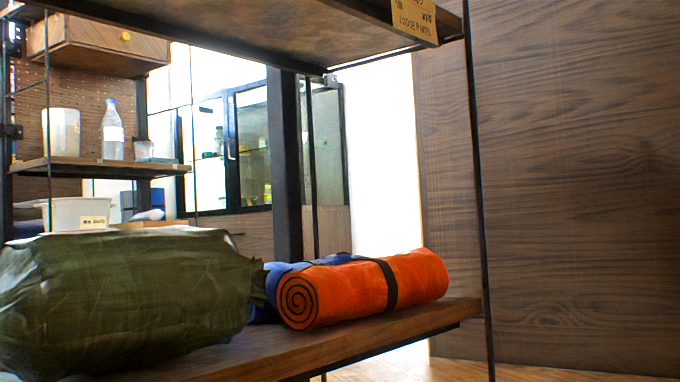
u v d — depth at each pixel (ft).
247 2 1.881
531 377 2.836
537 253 3.057
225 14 1.971
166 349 1.310
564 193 2.981
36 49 5.699
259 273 1.631
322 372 1.605
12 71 8.309
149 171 5.994
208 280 1.367
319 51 2.429
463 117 3.321
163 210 10.294
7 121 5.628
